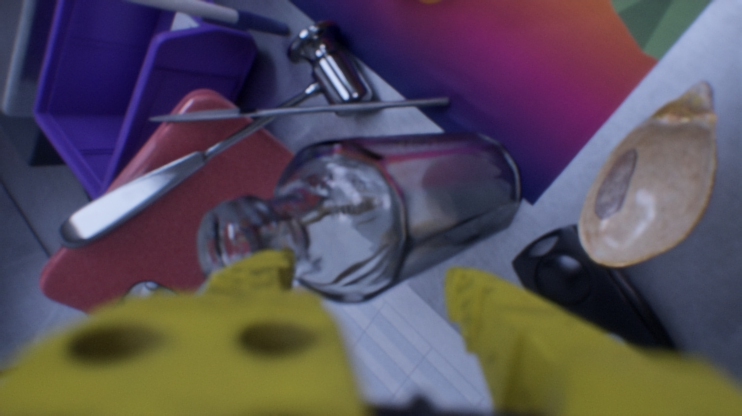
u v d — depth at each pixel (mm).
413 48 268
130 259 301
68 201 503
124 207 267
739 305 202
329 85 272
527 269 234
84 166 341
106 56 366
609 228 214
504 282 92
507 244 253
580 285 220
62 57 342
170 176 270
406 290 290
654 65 207
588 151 226
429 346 286
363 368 315
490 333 84
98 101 387
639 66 210
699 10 197
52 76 348
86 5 331
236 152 294
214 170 294
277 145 303
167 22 369
